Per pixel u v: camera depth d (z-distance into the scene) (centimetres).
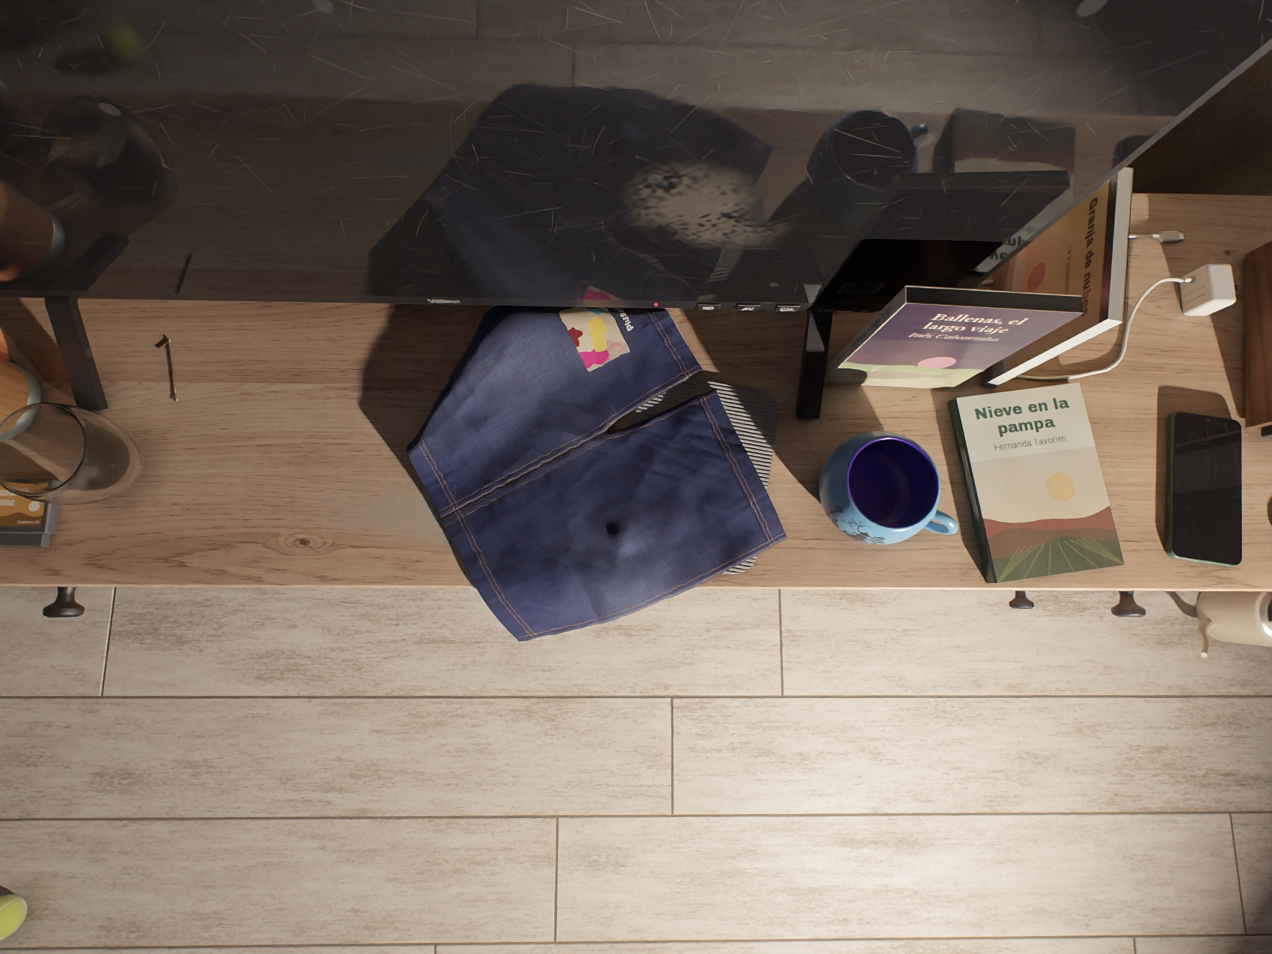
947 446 64.4
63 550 60.4
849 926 109.1
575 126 35.7
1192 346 66.8
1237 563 62.5
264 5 28.2
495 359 62.2
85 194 42.3
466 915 107.7
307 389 63.5
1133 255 68.2
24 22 29.1
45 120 35.4
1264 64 65.6
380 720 112.0
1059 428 63.6
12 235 47.4
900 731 114.2
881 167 39.1
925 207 43.3
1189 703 116.4
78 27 29.4
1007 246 48.4
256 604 114.4
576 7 28.2
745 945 108.2
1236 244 68.8
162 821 108.5
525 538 61.5
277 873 107.8
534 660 114.3
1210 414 65.8
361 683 112.8
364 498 62.0
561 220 45.1
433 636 114.4
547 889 108.6
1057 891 110.9
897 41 30.0
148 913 106.3
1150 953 109.8
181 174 40.1
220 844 108.2
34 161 38.9
